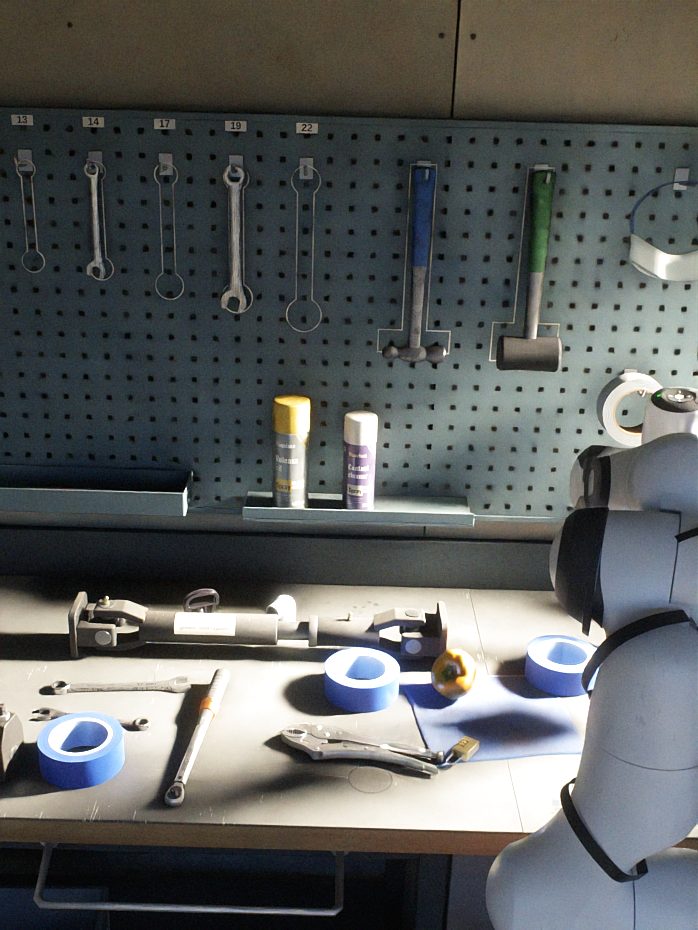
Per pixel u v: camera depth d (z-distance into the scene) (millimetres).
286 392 1884
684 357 1852
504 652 1831
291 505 1868
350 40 1689
